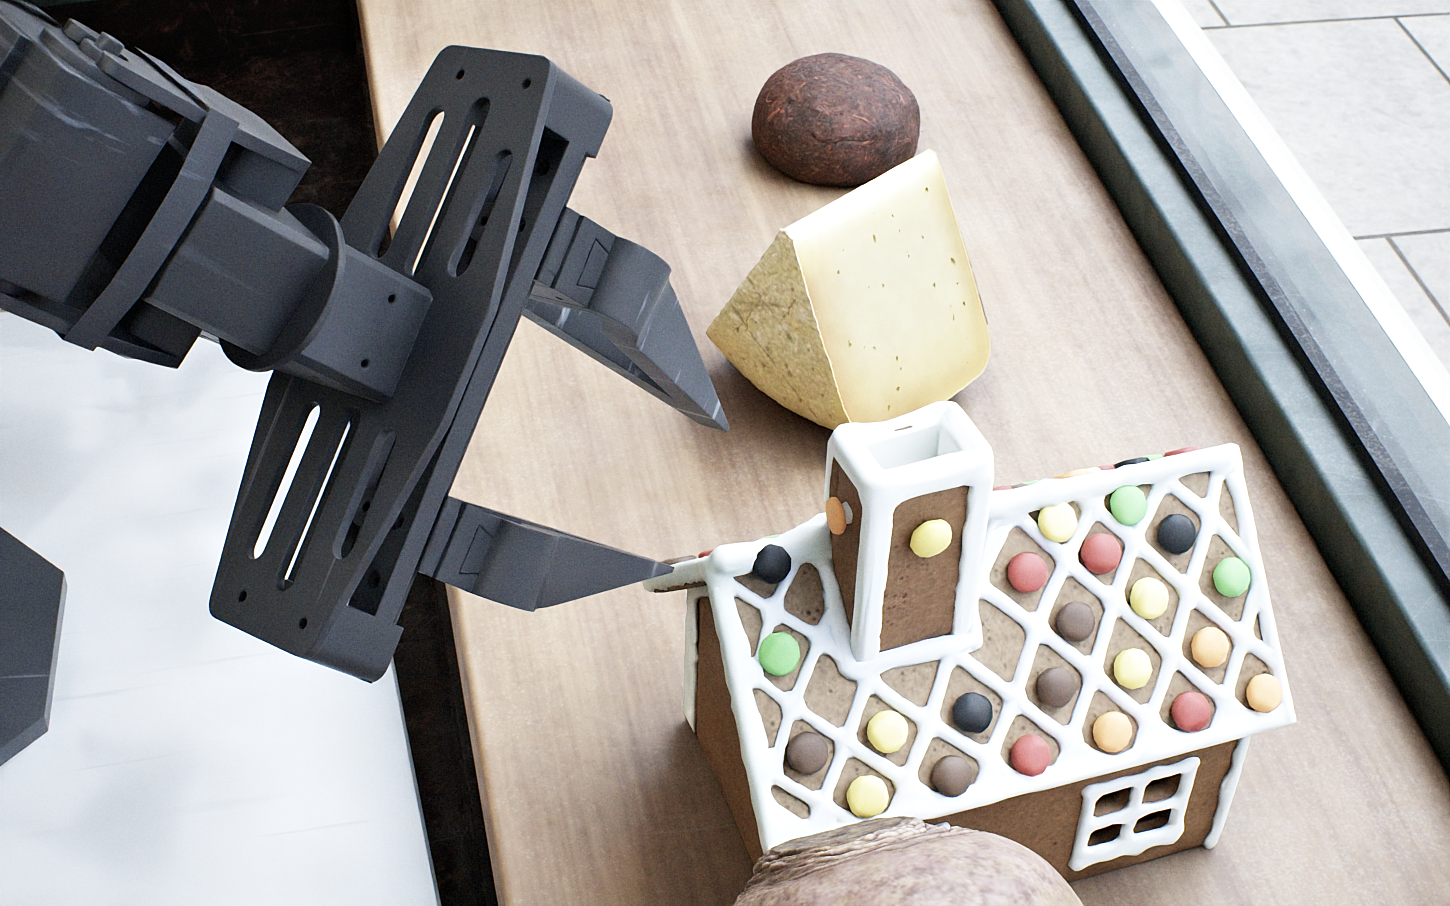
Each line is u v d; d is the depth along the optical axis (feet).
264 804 2.814
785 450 3.012
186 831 2.776
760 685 2.205
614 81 3.737
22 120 1.391
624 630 2.743
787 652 2.204
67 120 1.403
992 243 3.396
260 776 2.850
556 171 1.718
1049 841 2.386
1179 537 2.320
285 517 1.704
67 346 3.531
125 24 7.275
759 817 2.193
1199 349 3.206
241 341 1.582
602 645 2.722
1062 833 2.386
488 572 1.735
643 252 1.764
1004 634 2.277
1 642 2.980
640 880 2.445
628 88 3.720
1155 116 3.495
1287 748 2.610
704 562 2.205
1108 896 2.437
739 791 2.459
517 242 1.718
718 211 3.445
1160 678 2.309
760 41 3.850
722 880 2.447
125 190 1.467
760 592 2.221
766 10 3.935
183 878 2.718
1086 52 3.689
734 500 2.932
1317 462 2.890
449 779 5.026
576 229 1.741
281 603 1.674
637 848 2.479
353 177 6.894
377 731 2.916
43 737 2.889
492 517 1.736
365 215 1.768
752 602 2.212
